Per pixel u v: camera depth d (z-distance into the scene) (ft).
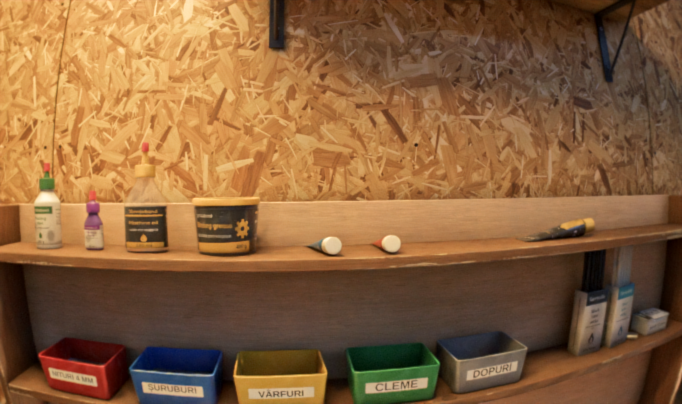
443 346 1.925
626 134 2.324
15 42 1.950
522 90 2.235
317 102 2.129
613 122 2.310
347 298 2.034
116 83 2.030
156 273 1.949
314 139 2.130
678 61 2.396
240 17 2.086
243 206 1.684
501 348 2.013
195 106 2.074
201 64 2.072
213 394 1.640
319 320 2.023
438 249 1.783
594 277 1.960
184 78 2.065
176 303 1.959
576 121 2.276
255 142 2.104
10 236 1.759
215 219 1.647
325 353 2.029
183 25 2.058
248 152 2.102
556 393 2.172
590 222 1.903
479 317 2.101
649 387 2.174
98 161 2.029
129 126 2.042
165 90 2.057
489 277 2.102
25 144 1.977
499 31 2.219
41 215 1.634
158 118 2.057
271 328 2.003
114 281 1.928
